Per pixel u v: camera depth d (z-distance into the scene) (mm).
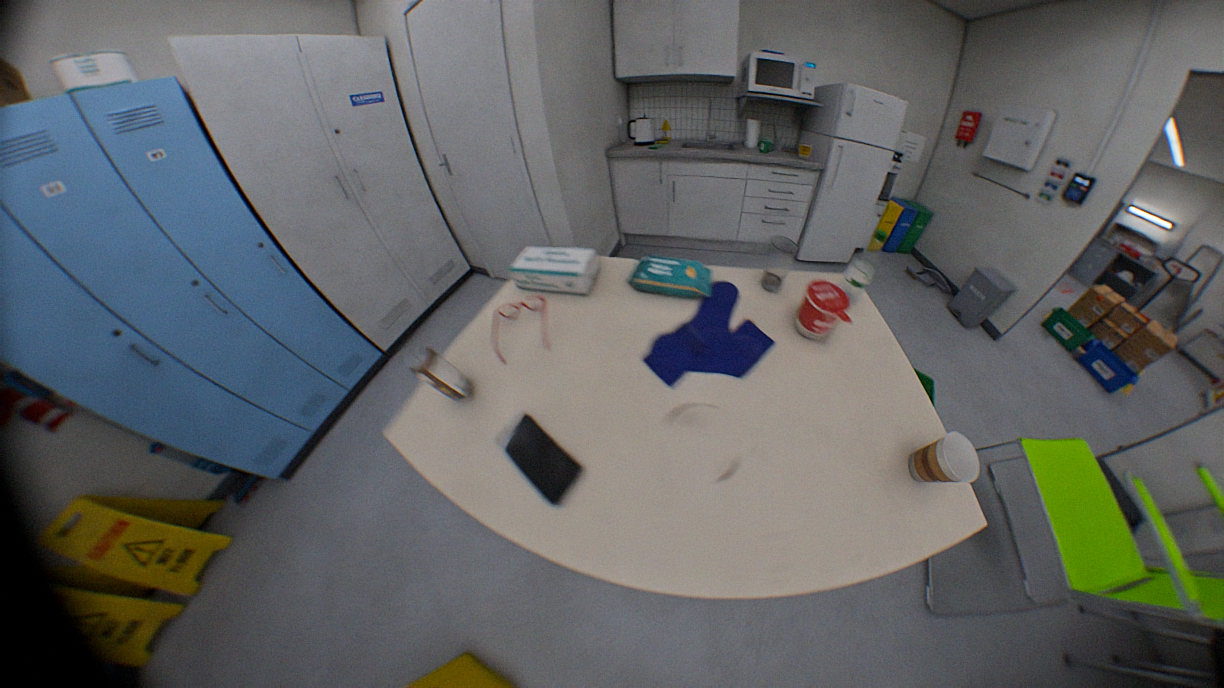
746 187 1503
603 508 170
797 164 1318
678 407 304
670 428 275
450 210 1180
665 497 189
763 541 132
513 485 170
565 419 272
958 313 983
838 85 1040
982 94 793
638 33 1184
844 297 365
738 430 268
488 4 506
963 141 1080
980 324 888
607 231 1623
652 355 385
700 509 175
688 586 95
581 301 500
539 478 184
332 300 440
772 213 1584
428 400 230
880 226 1692
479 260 1435
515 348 371
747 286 551
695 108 1716
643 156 1475
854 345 373
